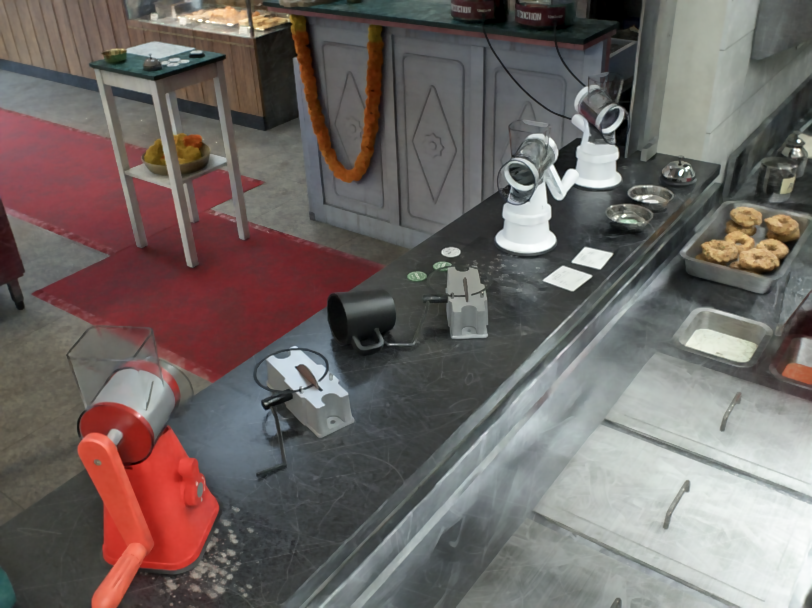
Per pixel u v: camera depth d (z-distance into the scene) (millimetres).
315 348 1337
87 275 3746
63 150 5237
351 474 1076
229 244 3970
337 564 972
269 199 4440
